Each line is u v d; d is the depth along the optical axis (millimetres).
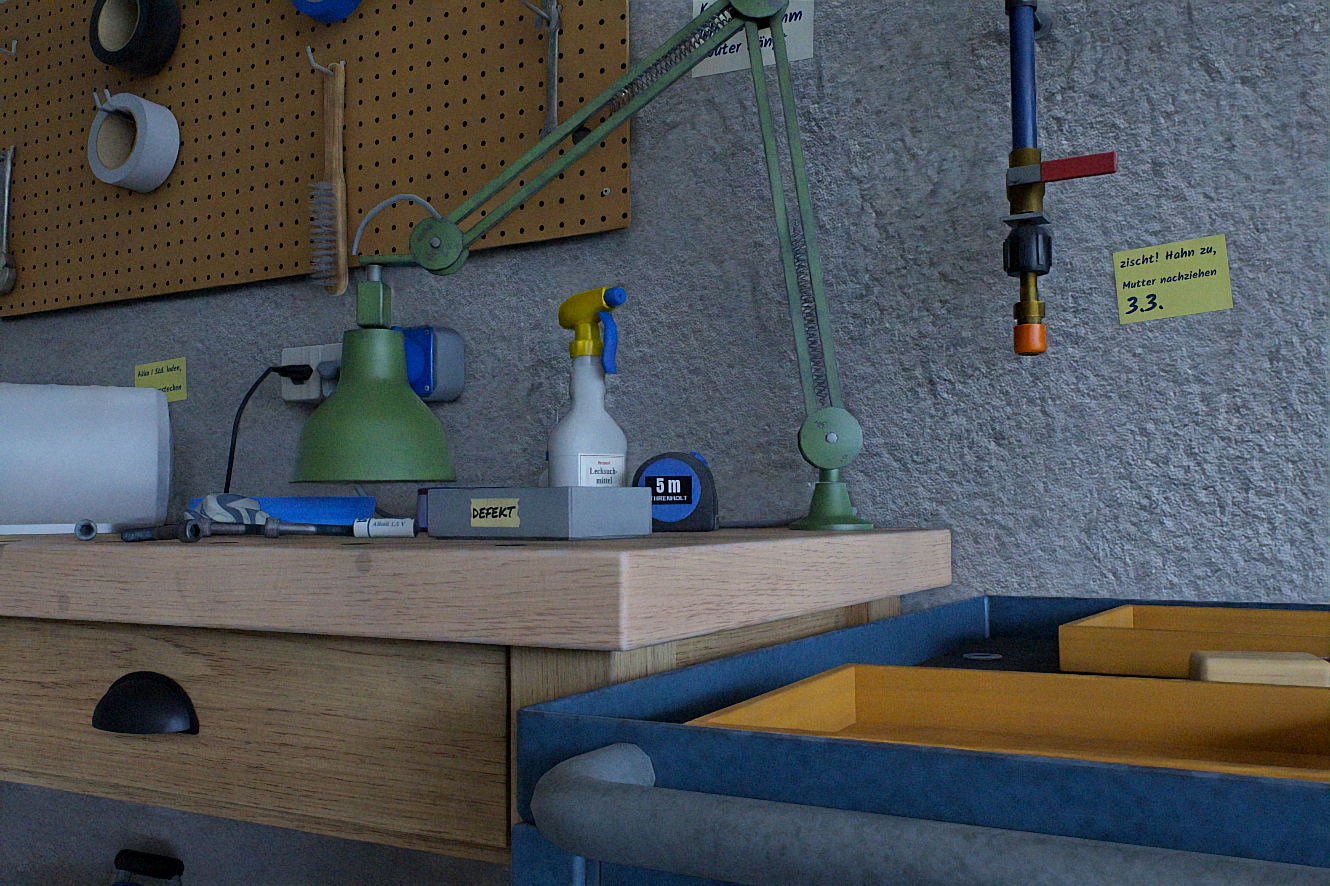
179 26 1574
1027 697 542
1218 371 981
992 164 1079
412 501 1393
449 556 664
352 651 771
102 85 1667
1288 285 958
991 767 355
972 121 1089
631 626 612
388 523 939
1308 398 948
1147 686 520
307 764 786
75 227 1683
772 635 891
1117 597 1012
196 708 840
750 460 1184
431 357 1320
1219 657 576
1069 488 1034
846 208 1145
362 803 761
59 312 1730
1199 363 988
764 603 746
